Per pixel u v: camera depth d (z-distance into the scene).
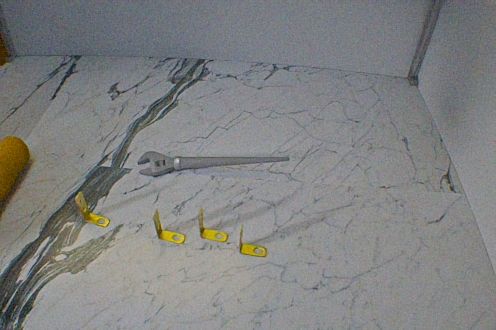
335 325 0.492
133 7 0.882
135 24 0.916
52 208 0.615
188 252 0.570
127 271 0.540
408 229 0.612
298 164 0.714
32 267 0.531
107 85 0.884
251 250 0.574
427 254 0.576
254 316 0.500
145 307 0.502
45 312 0.482
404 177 0.699
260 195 0.656
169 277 0.538
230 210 0.631
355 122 0.813
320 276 0.547
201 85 0.891
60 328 0.468
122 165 0.695
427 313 0.502
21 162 0.649
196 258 0.563
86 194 0.641
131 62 0.963
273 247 0.582
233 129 0.779
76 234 0.581
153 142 0.743
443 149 0.763
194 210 0.628
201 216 0.567
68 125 0.773
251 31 0.913
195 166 0.678
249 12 0.877
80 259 0.549
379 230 0.610
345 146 0.756
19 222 0.589
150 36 0.940
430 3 0.808
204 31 0.922
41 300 0.495
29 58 0.983
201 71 0.937
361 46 0.915
